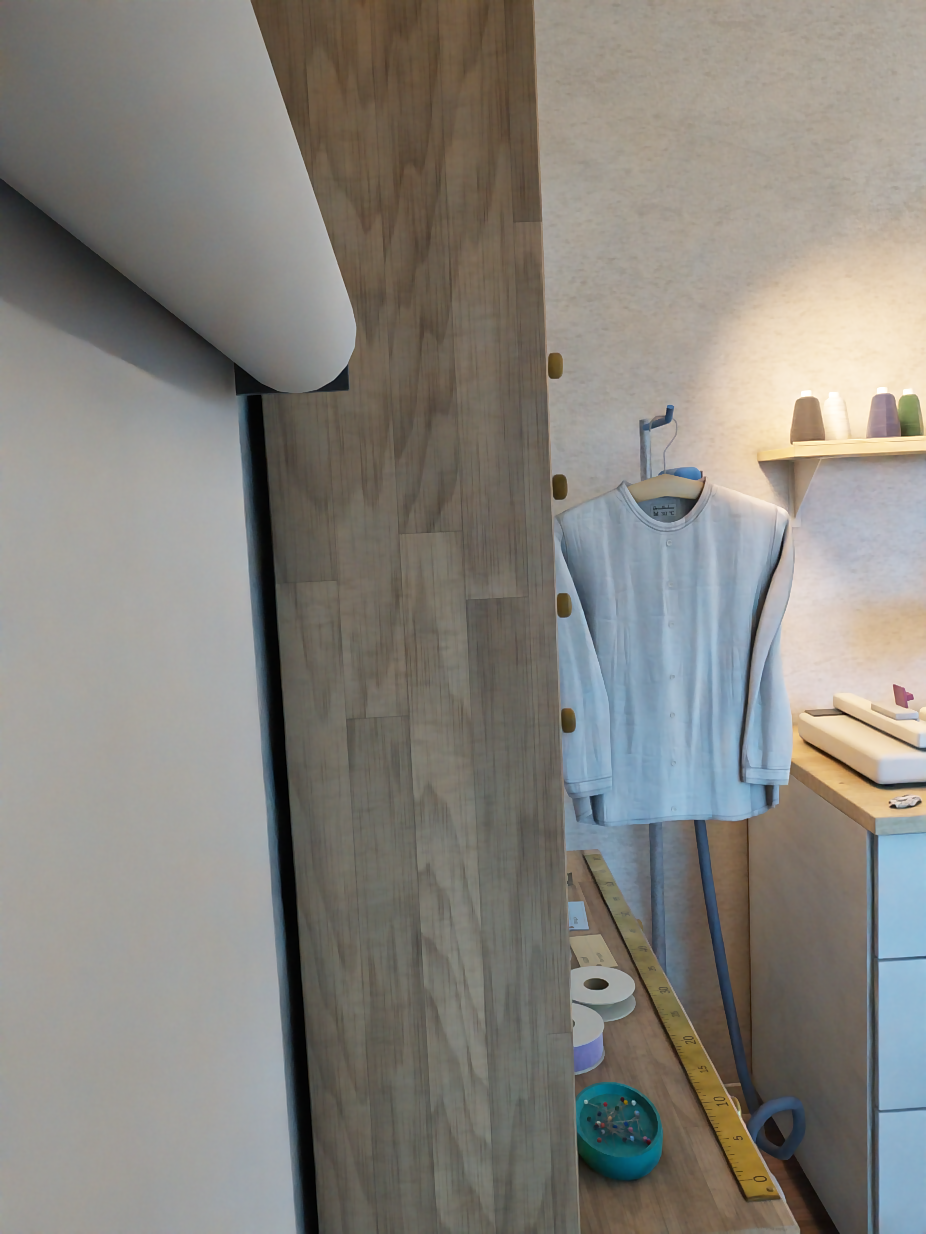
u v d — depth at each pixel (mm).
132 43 126
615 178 2033
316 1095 687
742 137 2036
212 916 345
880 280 2079
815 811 1784
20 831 189
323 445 640
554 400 2076
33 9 109
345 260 628
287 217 231
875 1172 1636
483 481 647
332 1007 681
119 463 264
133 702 266
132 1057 249
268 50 613
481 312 635
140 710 272
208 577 367
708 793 1771
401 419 640
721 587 1721
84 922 221
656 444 2095
